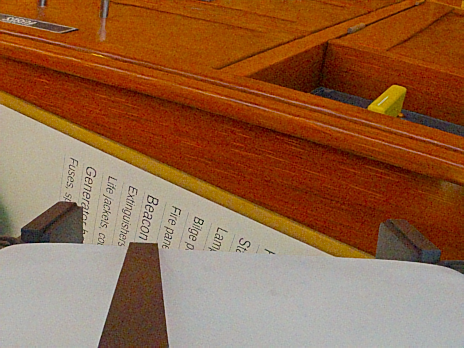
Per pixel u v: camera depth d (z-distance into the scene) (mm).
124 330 55
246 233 402
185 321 79
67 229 171
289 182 380
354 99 593
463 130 558
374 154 327
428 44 691
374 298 95
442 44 706
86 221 463
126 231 449
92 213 457
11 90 451
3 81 451
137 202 432
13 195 490
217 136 389
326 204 375
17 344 69
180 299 88
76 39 422
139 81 372
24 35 426
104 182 438
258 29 602
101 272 101
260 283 99
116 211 445
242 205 397
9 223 509
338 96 594
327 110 352
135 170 420
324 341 75
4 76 448
